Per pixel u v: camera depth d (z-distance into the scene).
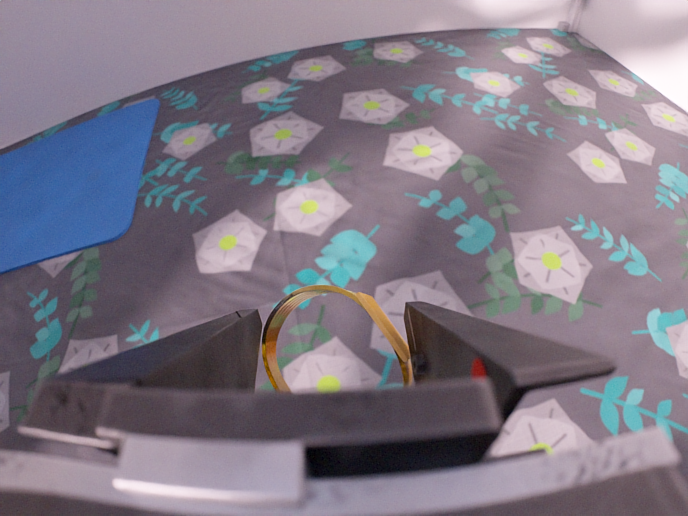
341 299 0.318
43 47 0.450
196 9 0.487
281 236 0.360
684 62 0.437
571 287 0.305
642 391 0.245
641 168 0.384
